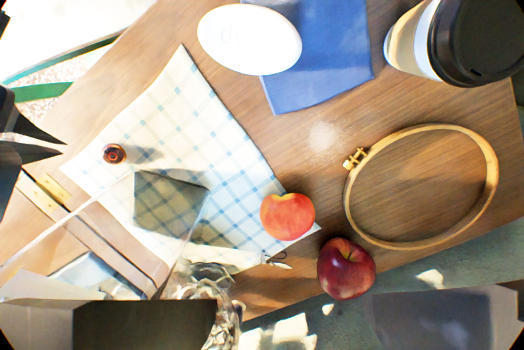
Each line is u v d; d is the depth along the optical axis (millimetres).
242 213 310
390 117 242
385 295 88
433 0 137
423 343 68
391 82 228
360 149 254
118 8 259
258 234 324
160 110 255
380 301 91
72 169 295
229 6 187
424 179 271
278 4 205
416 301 71
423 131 247
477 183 269
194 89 242
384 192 282
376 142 255
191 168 284
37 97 590
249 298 387
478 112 234
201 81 238
